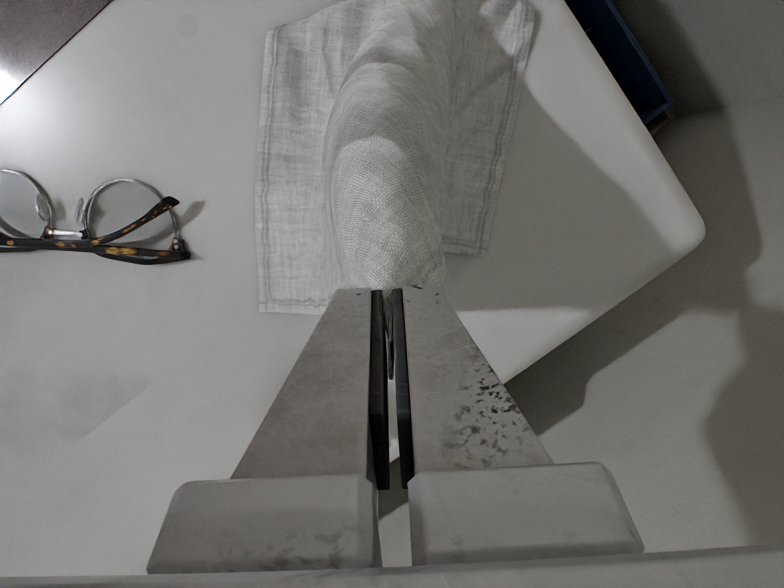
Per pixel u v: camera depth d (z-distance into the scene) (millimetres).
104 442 317
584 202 288
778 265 409
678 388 369
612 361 453
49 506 327
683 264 513
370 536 52
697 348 392
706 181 649
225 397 311
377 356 81
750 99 792
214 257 294
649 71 883
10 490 324
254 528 52
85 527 329
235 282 297
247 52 272
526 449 62
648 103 952
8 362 307
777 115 675
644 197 287
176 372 308
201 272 296
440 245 138
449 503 53
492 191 285
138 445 318
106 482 323
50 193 287
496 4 258
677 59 886
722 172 640
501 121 278
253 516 53
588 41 274
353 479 56
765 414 300
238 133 280
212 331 303
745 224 497
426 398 71
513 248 293
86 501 326
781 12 640
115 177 285
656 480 313
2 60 272
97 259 294
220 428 315
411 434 74
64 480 323
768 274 408
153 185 286
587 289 297
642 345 444
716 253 489
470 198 285
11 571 337
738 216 520
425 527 51
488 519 51
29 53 271
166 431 316
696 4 761
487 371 75
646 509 300
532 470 56
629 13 919
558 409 446
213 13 268
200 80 275
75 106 278
